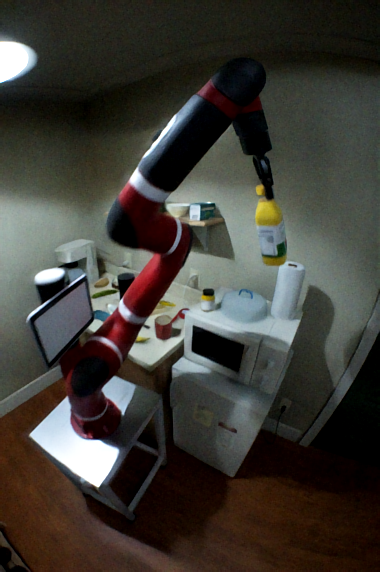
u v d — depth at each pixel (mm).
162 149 362
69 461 637
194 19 498
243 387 953
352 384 1050
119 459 682
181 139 344
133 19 479
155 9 419
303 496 1028
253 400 887
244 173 1019
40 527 777
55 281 521
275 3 300
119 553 745
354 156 684
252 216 1089
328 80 571
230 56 741
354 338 975
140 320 731
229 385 966
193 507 1059
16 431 1395
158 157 372
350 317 959
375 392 975
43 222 1503
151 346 1108
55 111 1203
